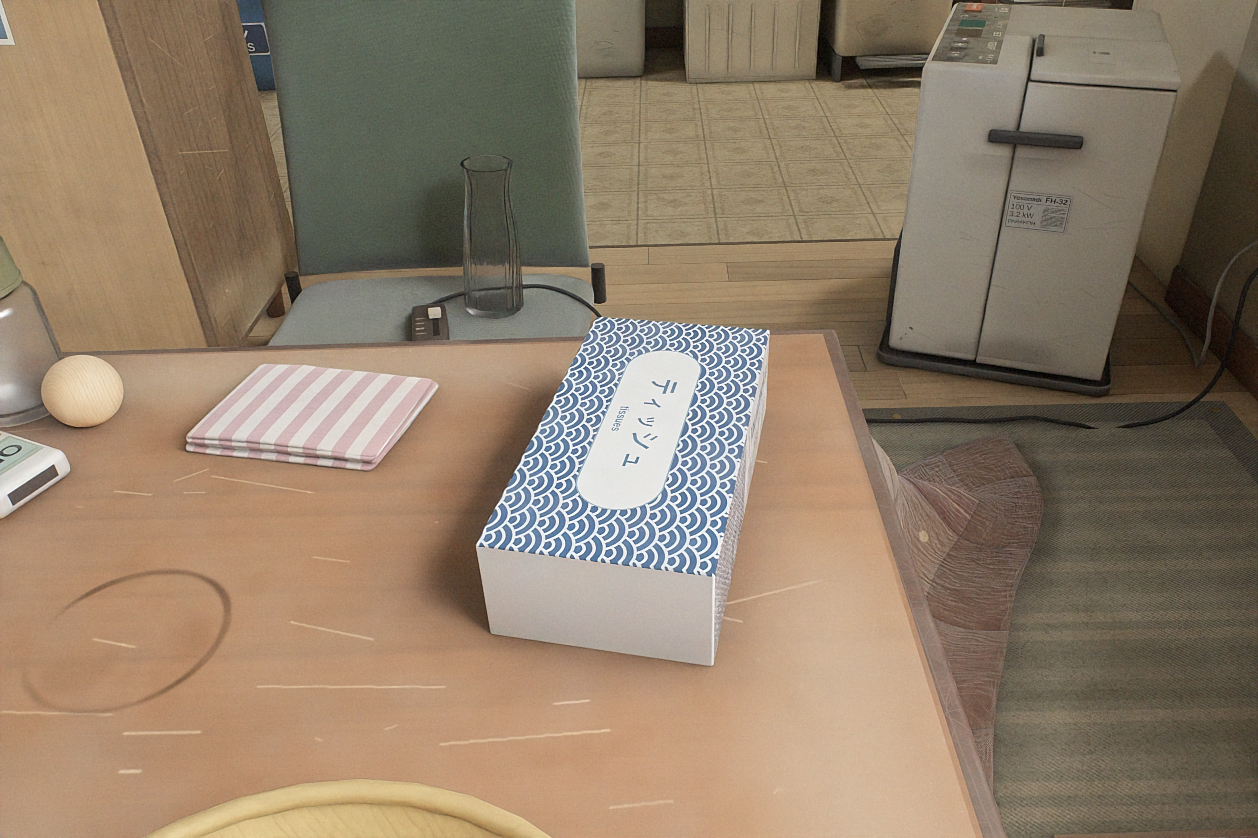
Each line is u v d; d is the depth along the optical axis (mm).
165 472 629
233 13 1393
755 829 408
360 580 540
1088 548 1090
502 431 655
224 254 1350
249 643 504
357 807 345
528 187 1414
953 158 1252
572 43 1374
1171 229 1579
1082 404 1324
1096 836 785
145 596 535
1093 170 1200
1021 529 1092
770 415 659
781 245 1785
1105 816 819
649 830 409
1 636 514
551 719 458
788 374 701
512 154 1398
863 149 2191
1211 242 1433
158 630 514
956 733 444
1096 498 1161
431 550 559
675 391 574
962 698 902
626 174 2112
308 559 556
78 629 516
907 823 407
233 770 440
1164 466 1206
